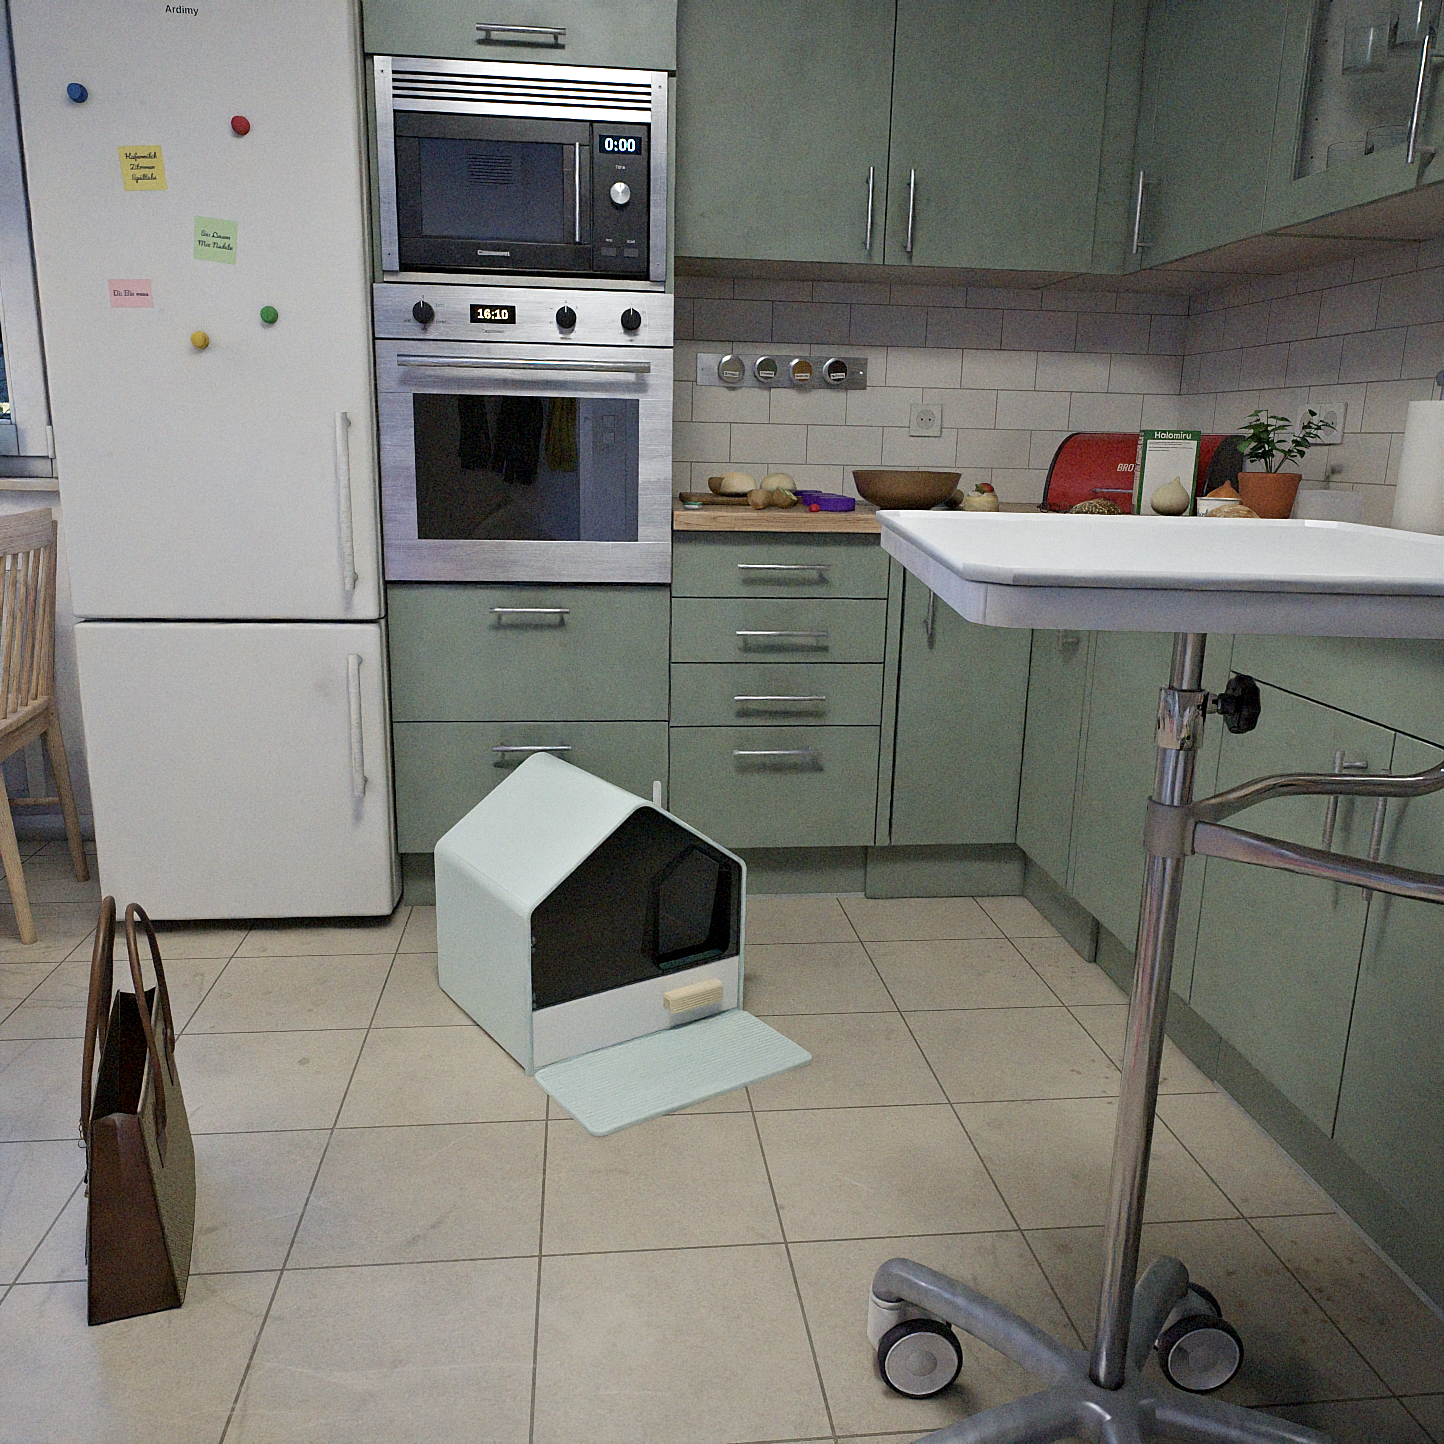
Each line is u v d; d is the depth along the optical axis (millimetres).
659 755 2689
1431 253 2262
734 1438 1318
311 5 2192
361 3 2300
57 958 2463
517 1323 1481
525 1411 1348
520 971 2026
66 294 2258
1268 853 962
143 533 2372
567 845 2068
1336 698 1626
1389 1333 1497
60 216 2227
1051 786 2616
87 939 2557
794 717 2704
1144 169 2695
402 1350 1433
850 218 2700
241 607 2425
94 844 3136
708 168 2643
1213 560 840
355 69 2235
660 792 2470
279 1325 1469
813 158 2662
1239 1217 1717
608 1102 1958
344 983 2380
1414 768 1474
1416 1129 1473
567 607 2590
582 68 2353
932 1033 2233
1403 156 1848
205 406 2330
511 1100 1976
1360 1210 1682
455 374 2433
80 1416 1327
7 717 2548
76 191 2220
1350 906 1598
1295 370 2694
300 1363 1410
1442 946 1427
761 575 2621
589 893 2515
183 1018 2225
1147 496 2629
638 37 2348
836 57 2620
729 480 2822
